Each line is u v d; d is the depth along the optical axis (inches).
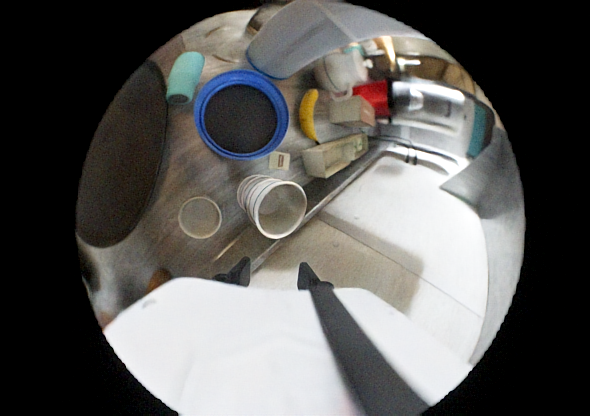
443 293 2.99
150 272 4.20
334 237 8.88
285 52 2.11
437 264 4.30
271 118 6.83
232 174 7.37
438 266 4.18
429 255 4.98
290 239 10.01
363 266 6.61
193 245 7.05
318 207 10.30
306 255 8.50
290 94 6.40
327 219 10.25
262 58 2.52
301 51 2.04
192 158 4.80
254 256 8.08
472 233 3.33
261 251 8.24
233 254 8.80
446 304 2.45
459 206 5.48
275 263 8.71
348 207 10.69
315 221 10.65
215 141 5.27
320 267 7.53
